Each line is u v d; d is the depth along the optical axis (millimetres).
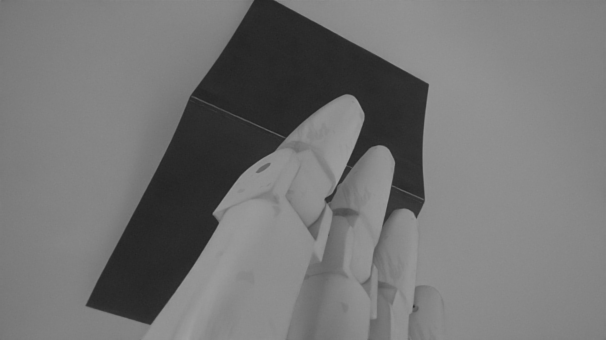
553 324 197
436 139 212
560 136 259
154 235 134
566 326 200
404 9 242
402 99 208
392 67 216
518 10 297
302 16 203
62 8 155
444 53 242
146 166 146
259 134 151
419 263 178
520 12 297
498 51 266
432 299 81
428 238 186
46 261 123
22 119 135
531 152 241
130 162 144
